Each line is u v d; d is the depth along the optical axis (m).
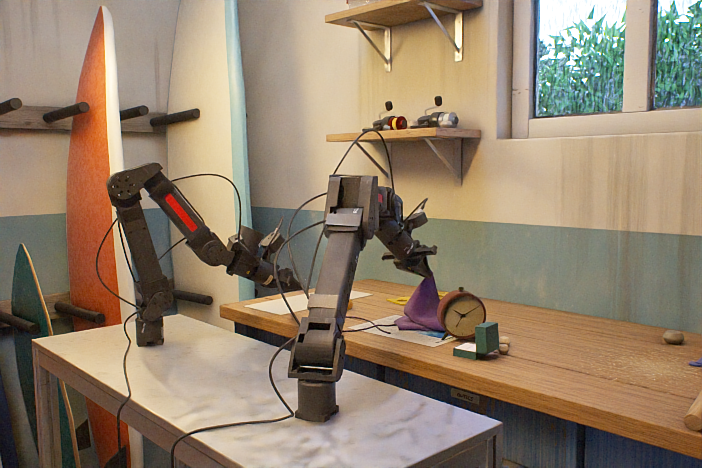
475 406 1.282
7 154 2.256
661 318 1.535
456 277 1.965
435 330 1.512
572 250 1.685
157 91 2.615
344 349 1.062
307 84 2.393
